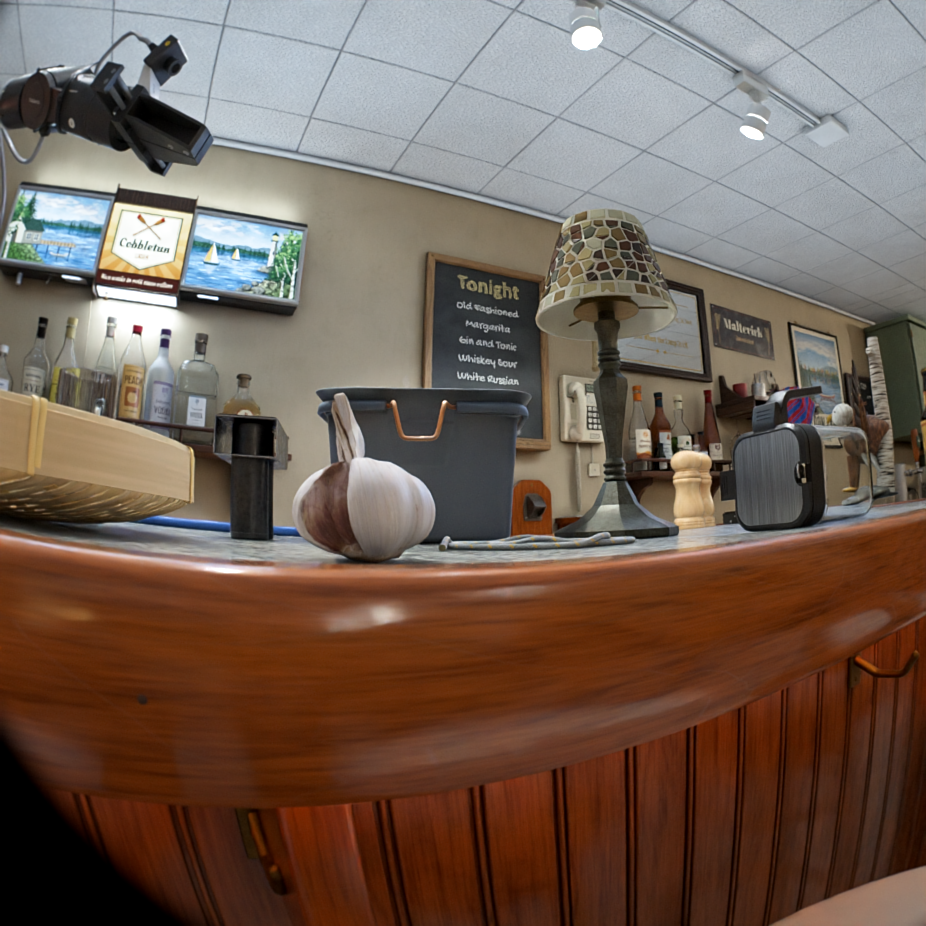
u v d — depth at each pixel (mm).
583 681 145
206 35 1187
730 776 409
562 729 137
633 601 159
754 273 2913
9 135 1166
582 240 614
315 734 105
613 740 145
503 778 127
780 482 447
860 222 2367
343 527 222
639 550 303
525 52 1443
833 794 480
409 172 1963
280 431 445
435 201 2047
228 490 1457
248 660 102
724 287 2829
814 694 488
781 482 446
